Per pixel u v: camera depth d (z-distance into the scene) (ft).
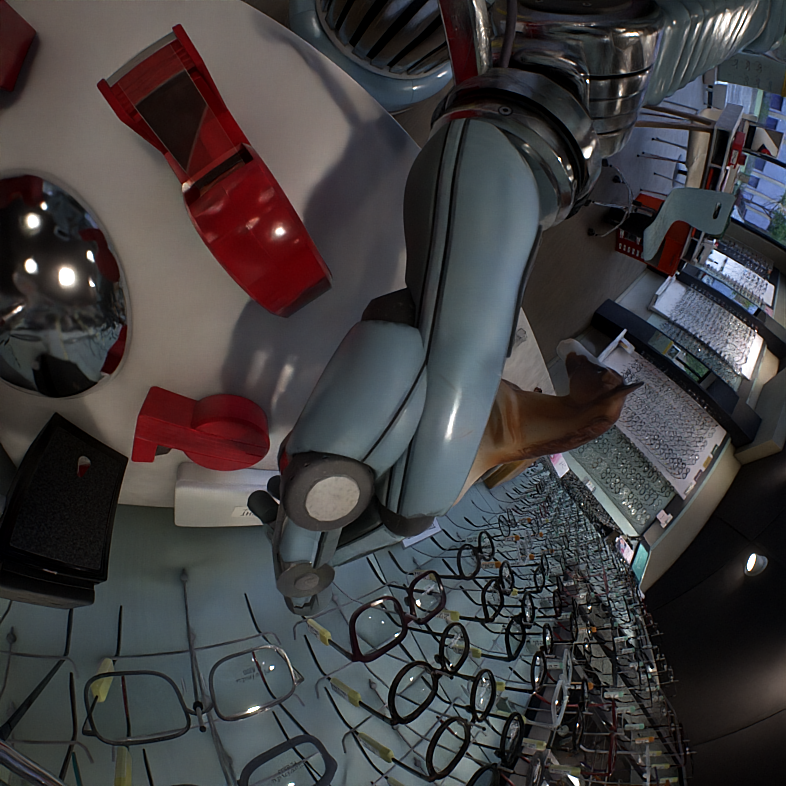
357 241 0.389
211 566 0.587
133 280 0.227
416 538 1.112
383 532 0.200
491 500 2.467
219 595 0.528
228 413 0.430
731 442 3.140
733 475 2.793
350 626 0.427
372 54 0.626
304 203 0.300
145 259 0.221
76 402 0.252
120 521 0.444
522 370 1.147
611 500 4.864
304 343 0.494
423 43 0.467
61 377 0.174
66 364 0.172
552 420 0.360
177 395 0.399
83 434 0.285
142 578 0.384
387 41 0.499
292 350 0.491
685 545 3.062
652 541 3.622
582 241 4.011
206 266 0.290
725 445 3.218
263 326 0.419
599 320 7.053
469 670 0.719
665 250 3.237
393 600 0.535
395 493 0.176
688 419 4.215
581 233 3.806
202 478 0.535
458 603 1.084
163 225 0.208
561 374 7.478
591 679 1.989
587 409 0.315
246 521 0.744
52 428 0.202
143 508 0.542
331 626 0.671
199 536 0.636
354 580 0.907
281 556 0.170
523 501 3.096
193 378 0.404
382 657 0.646
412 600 0.571
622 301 7.271
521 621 0.684
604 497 4.917
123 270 0.207
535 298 4.747
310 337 0.491
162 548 0.504
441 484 0.170
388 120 0.241
